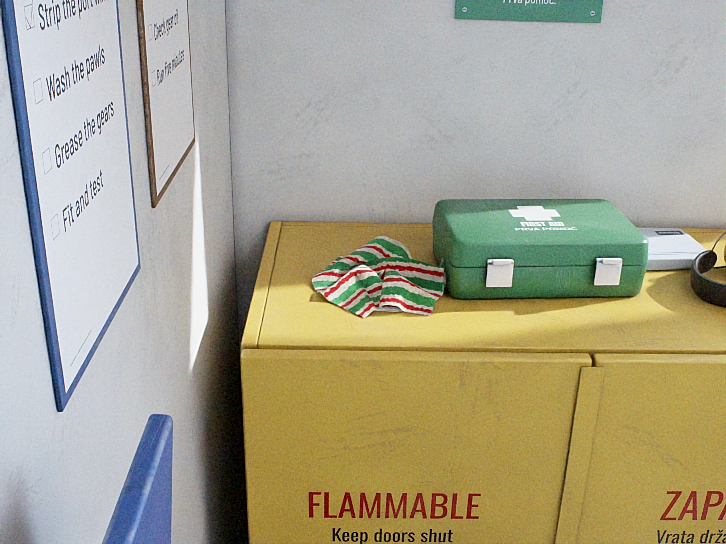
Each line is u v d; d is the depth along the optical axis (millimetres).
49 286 521
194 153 1035
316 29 1284
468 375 1023
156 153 809
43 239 510
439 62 1307
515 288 1143
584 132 1355
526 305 1138
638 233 1154
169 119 865
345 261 1198
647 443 1067
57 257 534
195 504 1075
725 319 1113
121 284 690
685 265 1254
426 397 1034
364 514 1105
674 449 1072
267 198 1392
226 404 1352
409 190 1390
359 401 1035
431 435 1057
